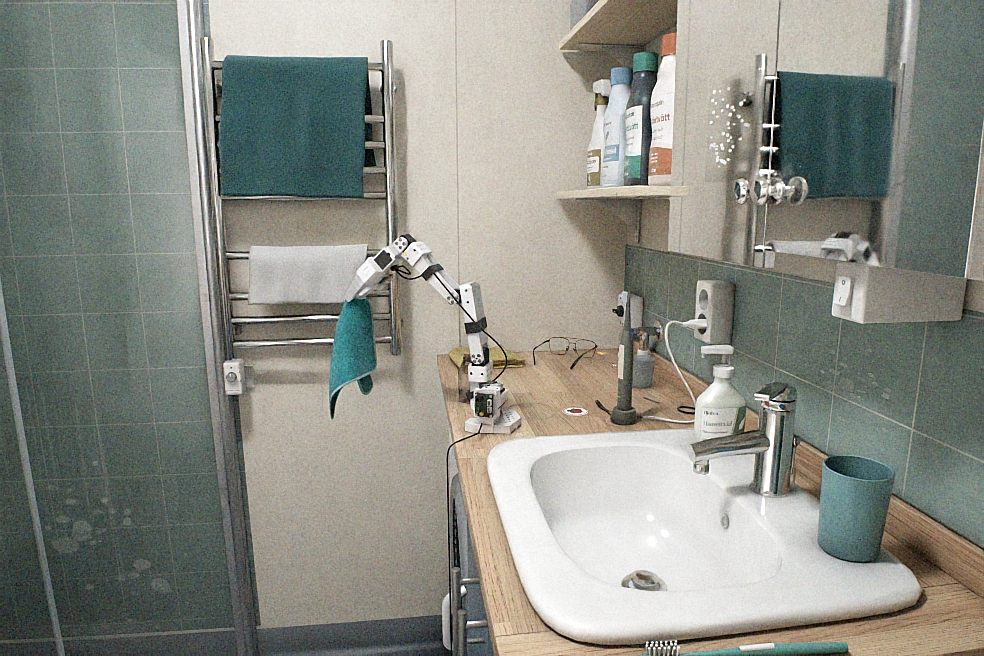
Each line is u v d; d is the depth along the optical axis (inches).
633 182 49.78
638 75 49.06
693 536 36.42
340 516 69.19
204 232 59.53
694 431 39.26
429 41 60.96
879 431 31.11
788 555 27.05
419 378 67.38
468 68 61.95
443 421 68.69
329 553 69.87
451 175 63.74
